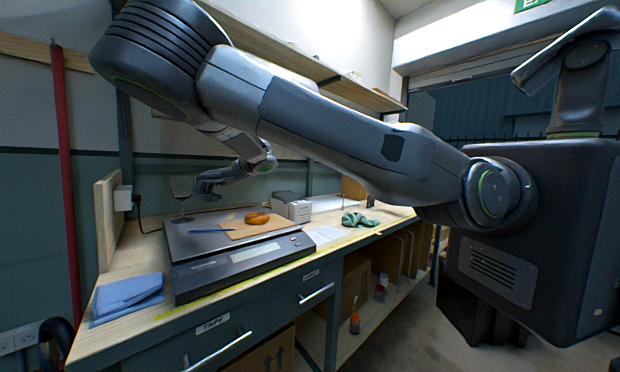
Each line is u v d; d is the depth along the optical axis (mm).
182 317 382
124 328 347
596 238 240
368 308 1306
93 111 778
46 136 709
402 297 1432
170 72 171
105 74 176
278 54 1080
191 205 1050
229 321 466
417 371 1081
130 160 834
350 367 1081
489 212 250
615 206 244
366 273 1319
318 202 1373
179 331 382
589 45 326
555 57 359
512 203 274
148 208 929
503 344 1253
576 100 347
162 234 739
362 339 1077
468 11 1514
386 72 2239
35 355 749
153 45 164
